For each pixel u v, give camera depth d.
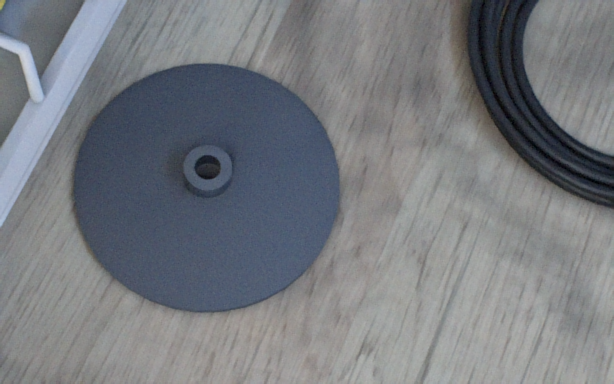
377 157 0.710
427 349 0.669
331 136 0.713
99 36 0.491
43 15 0.495
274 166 0.692
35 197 0.686
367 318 0.673
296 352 0.663
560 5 0.758
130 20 0.733
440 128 0.720
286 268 0.673
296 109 0.710
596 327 0.680
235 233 0.675
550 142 0.714
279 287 0.671
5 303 0.662
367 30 0.741
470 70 0.736
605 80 0.740
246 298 0.667
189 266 0.668
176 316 0.666
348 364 0.662
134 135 0.695
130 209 0.677
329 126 0.715
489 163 0.714
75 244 0.677
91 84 0.715
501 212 0.702
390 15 0.747
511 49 0.739
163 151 0.690
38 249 0.674
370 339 0.668
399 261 0.687
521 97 0.724
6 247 0.674
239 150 0.693
